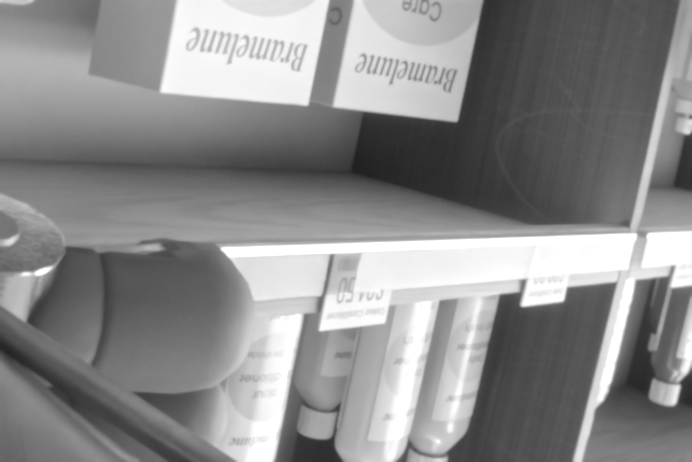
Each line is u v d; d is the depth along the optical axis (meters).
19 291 0.119
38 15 0.896
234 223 0.838
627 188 1.080
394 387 0.977
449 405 1.067
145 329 0.127
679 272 1.188
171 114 1.028
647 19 1.067
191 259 0.133
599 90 1.093
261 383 0.859
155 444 0.068
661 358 1.505
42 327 0.122
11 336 0.068
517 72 1.137
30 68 0.903
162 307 0.128
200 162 1.069
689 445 1.661
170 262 0.131
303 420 1.157
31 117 0.915
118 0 0.832
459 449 1.175
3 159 0.901
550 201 1.121
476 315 1.060
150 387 0.132
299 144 1.166
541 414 1.128
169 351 0.129
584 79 1.101
